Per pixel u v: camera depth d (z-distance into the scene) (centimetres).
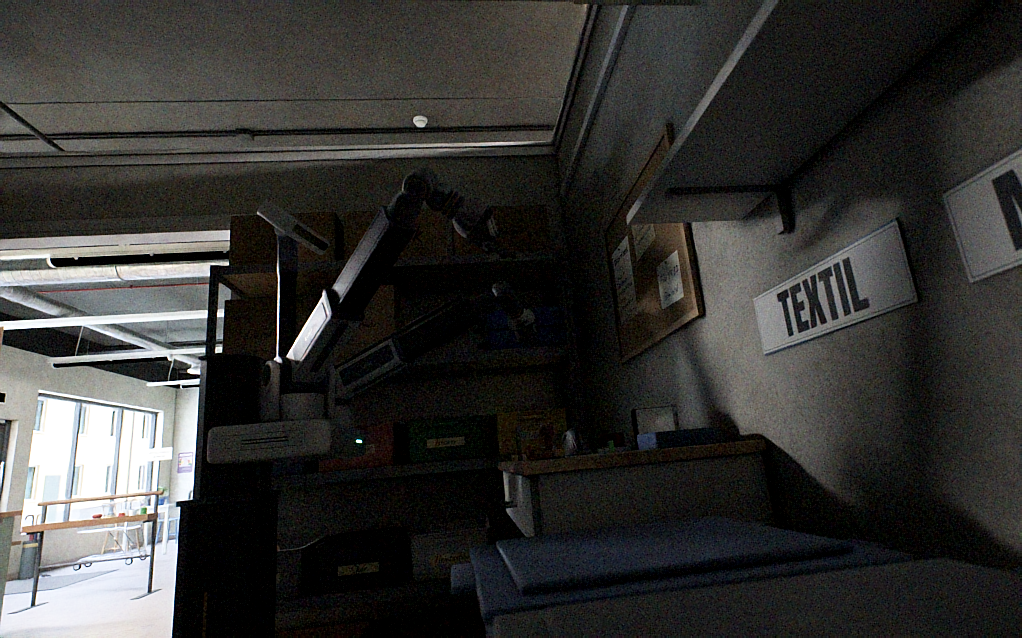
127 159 287.1
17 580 744.2
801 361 100.8
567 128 285.1
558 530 105.9
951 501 71.1
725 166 94.3
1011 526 63.4
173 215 283.5
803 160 94.7
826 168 90.9
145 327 893.0
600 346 245.0
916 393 75.6
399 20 329.2
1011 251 61.0
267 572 158.9
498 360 259.1
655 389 178.2
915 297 74.2
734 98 75.6
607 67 201.0
